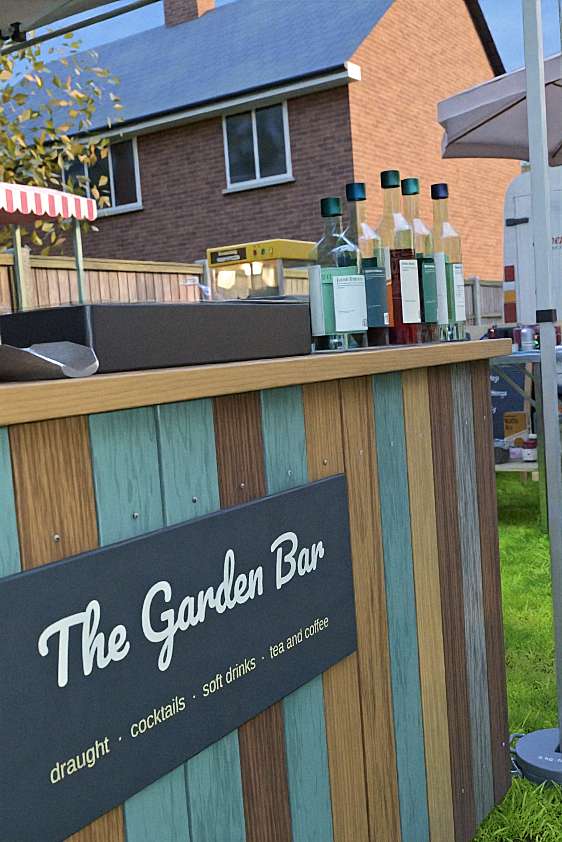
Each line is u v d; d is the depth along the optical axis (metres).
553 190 9.178
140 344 1.062
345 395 1.345
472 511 1.745
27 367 0.886
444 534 1.630
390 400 1.464
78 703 0.884
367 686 1.388
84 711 0.890
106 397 0.883
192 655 1.027
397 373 1.486
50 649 0.855
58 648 0.864
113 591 0.925
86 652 0.893
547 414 1.945
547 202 1.906
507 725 1.884
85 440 0.914
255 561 1.130
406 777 1.492
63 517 0.888
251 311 1.247
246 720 1.110
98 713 0.905
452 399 1.674
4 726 0.810
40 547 0.864
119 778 0.928
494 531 1.839
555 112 5.506
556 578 1.973
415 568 1.530
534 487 5.547
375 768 1.405
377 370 1.346
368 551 1.397
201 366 1.044
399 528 1.484
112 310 1.025
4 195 4.916
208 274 7.654
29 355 0.875
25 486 0.850
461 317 1.765
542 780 1.938
